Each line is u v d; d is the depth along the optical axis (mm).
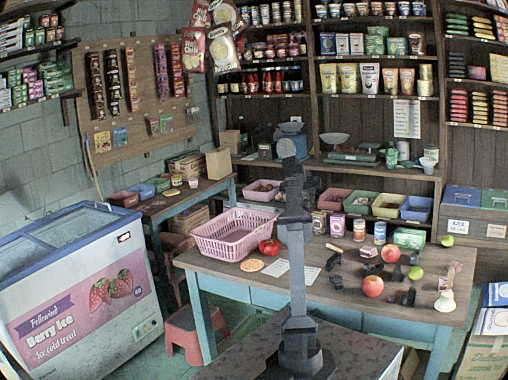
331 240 1828
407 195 3093
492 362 1161
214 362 1183
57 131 2284
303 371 1064
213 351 1940
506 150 2530
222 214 1956
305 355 1055
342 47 2758
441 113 2503
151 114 2929
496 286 1426
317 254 1714
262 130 3629
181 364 2172
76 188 2459
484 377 1191
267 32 3295
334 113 3218
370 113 3058
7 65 1866
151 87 2894
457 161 2789
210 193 2956
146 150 2928
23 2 1624
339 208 2993
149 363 2180
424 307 1253
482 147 2642
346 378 1057
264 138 3644
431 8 2513
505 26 1993
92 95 2404
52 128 2248
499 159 2585
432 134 2839
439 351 1239
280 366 1073
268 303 1608
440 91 2459
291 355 1077
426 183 2977
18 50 1695
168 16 2974
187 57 1638
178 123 3191
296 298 1083
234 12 1520
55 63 2006
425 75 2598
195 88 3366
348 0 2840
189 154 3218
